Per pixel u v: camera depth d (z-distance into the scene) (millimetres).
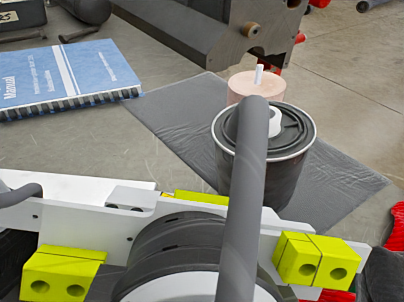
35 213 164
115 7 827
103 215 145
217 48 608
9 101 443
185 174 367
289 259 138
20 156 386
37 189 154
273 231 158
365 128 1711
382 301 234
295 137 236
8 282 240
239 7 566
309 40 2561
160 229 133
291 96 1938
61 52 560
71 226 145
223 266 57
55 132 421
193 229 127
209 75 531
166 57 587
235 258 57
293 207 332
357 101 1907
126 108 462
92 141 408
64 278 131
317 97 1934
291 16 657
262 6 594
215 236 123
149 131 425
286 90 1989
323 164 381
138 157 387
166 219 141
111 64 528
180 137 414
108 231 147
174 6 680
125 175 365
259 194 62
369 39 2591
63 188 336
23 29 675
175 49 688
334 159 385
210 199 159
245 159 65
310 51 2410
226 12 570
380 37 2624
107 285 109
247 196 61
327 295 249
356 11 3086
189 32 642
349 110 1835
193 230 126
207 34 612
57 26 690
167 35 685
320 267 136
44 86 473
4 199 111
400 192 351
